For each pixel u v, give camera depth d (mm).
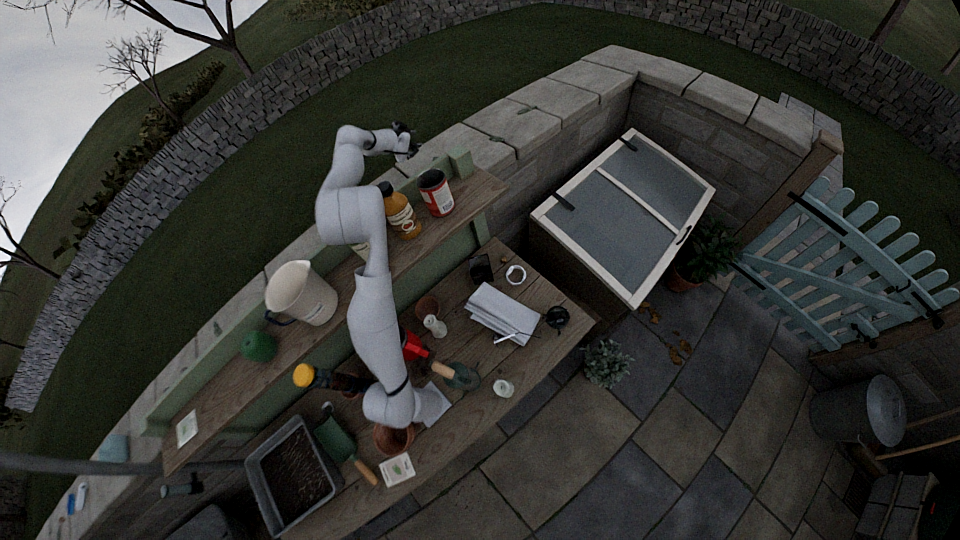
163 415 485
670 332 1449
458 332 882
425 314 934
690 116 1054
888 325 556
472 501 1205
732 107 833
